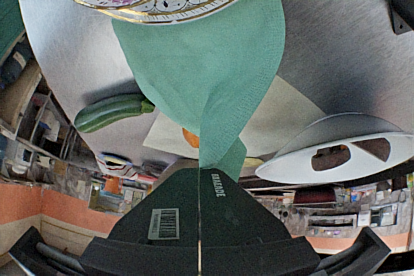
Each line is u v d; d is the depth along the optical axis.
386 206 1.722
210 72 0.171
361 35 0.083
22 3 0.055
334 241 2.557
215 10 0.087
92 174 3.139
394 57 0.078
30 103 1.638
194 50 0.149
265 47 0.108
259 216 0.063
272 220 0.060
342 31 0.090
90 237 2.747
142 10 0.092
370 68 0.110
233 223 0.060
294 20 0.100
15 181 1.203
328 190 1.459
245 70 0.126
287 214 4.107
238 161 0.165
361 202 2.320
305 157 0.336
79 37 0.128
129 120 0.326
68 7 0.089
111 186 1.414
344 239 2.349
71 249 2.404
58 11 0.089
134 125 0.349
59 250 2.186
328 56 0.122
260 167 0.231
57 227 2.413
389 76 0.103
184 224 0.059
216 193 0.082
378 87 0.127
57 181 2.740
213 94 0.157
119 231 0.052
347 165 0.299
